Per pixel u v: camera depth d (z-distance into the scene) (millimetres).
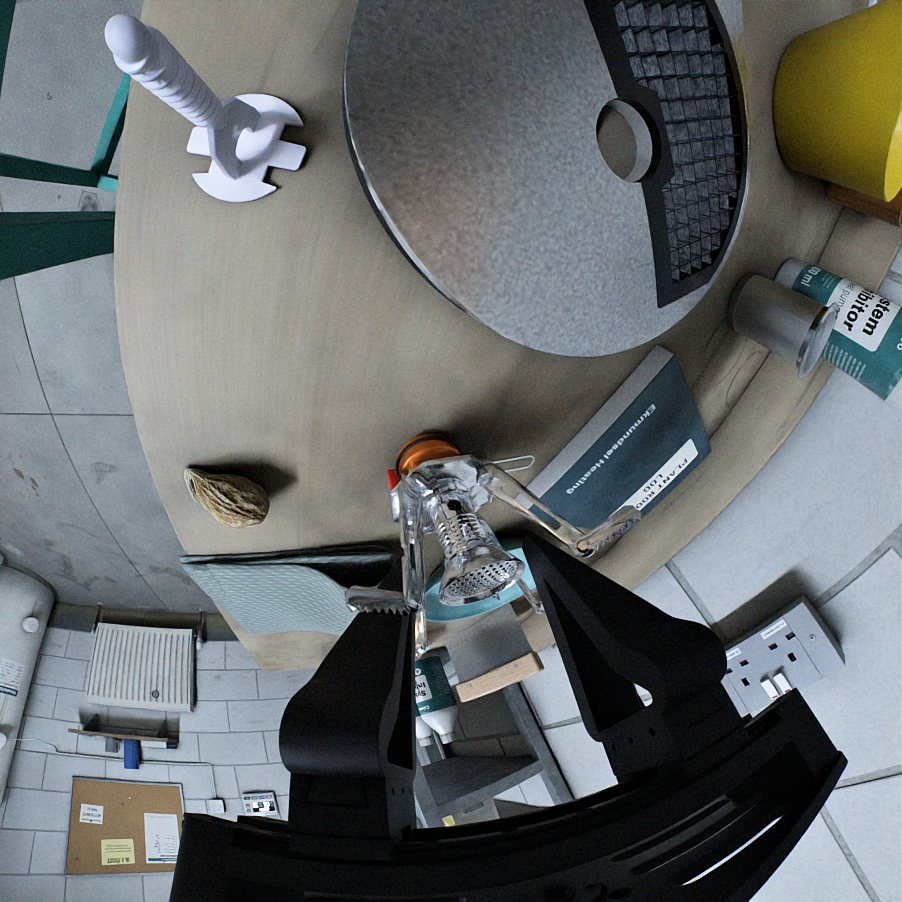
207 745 1049
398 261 93
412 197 68
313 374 112
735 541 269
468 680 404
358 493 166
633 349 158
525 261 93
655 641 55
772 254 128
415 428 149
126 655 1120
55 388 515
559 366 150
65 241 77
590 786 358
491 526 240
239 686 1449
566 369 153
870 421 134
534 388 156
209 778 893
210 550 155
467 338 124
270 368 103
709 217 91
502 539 251
